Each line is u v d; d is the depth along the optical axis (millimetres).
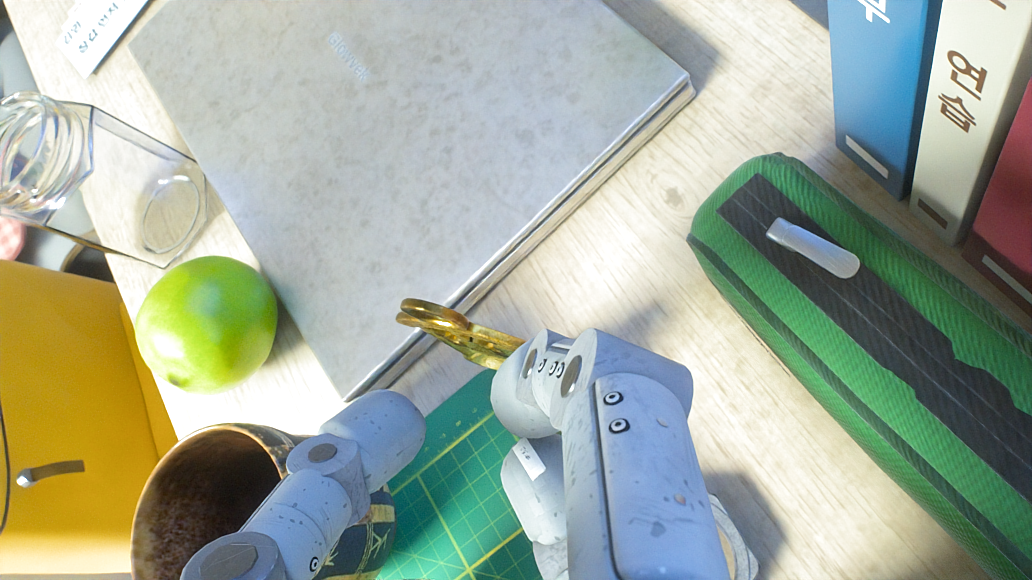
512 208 344
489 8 381
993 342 226
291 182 405
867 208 301
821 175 312
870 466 277
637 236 338
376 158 385
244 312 363
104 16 544
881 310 238
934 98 212
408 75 392
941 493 224
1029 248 230
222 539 176
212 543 176
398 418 220
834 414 251
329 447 207
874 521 272
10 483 485
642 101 332
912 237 292
